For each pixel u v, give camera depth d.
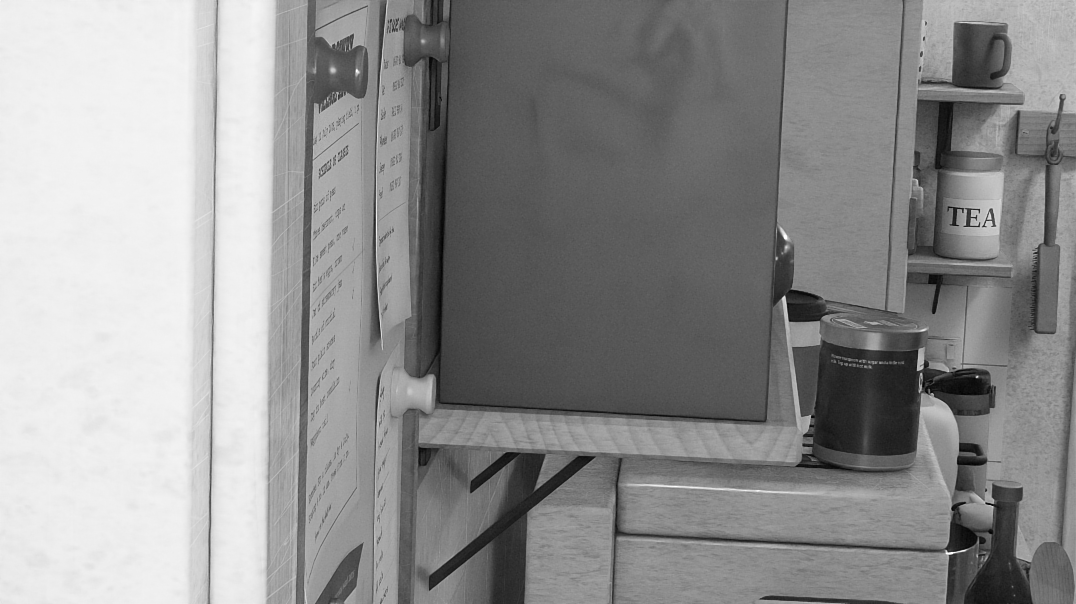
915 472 1.848
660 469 1.829
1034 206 3.917
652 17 1.220
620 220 1.238
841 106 2.412
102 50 0.728
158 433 0.746
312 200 0.894
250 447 0.770
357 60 0.872
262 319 0.765
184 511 0.749
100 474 0.749
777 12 1.213
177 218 0.734
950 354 3.919
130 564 0.753
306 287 0.858
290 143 0.789
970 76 3.752
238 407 0.767
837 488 1.799
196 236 0.740
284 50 0.770
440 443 1.251
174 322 0.740
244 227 0.758
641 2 1.219
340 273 0.966
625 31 1.222
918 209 2.670
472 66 1.234
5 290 0.742
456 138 1.240
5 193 0.737
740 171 1.227
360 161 1.005
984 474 3.523
